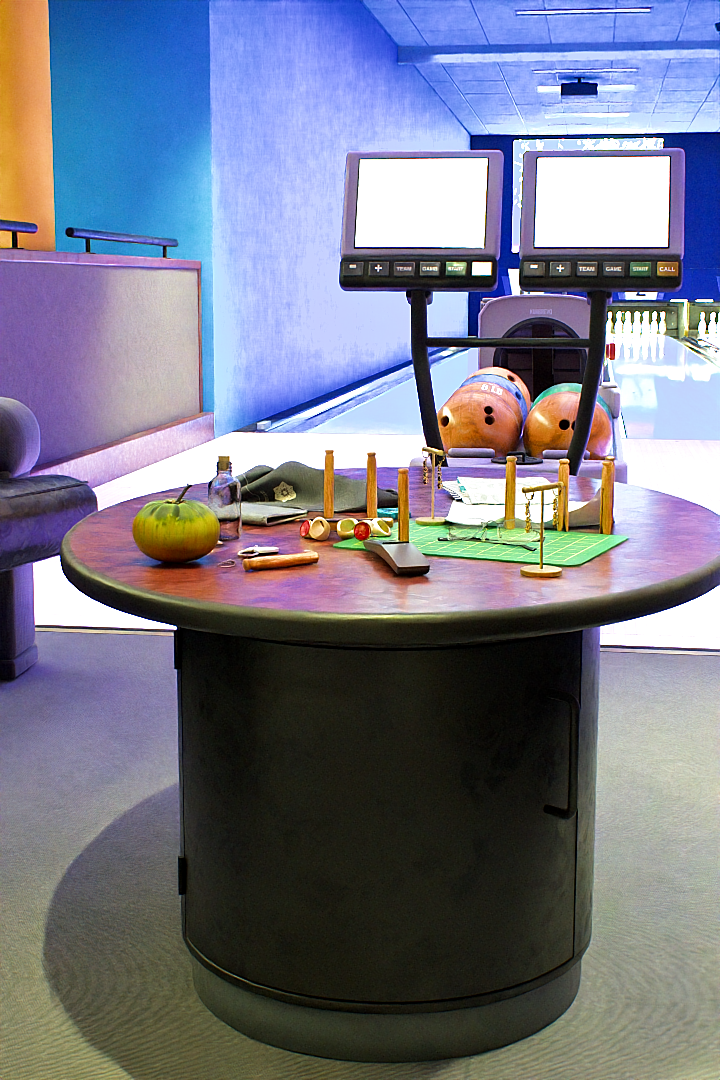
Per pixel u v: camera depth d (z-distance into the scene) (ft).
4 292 18.123
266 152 31.140
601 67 55.555
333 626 4.700
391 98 49.590
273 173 31.865
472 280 9.887
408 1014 5.447
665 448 26.122
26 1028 5.730
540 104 66.828
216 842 5.604
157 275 24.438
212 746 5.557
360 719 5.232
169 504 5.474
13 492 9.921
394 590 5.068
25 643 10.916
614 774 8.729
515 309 16.252
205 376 27.350
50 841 7.655
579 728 5.361
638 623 12.562
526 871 5.483
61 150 27.069
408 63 50.974
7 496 9.834
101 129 26.906
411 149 55.247
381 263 9.972
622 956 6.359
